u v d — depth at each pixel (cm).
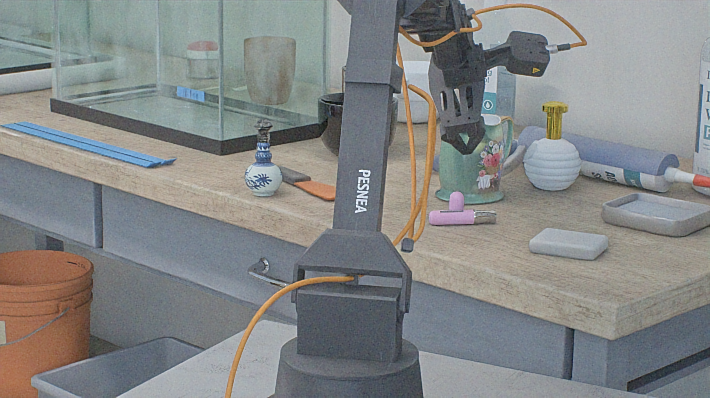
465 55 177.8
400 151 217.5
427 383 151.5
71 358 286.8
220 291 205.5
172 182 199.8
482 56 177.0
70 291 282.7
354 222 134.7
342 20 264.0
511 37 177.4
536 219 182.8
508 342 170.1
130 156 211.9
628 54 223.0
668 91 219.1
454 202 181.5
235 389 149.2
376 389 130.9
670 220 175.3
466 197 189.1
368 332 133.5
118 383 262.3
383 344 133.5
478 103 177.4
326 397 130.7
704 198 193.8
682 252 170.1
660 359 170.5
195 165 207.3
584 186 199.0
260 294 199.6
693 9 213.9
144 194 204.6
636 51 221.9
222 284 204.9
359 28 136.5
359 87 135.9
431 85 180.6
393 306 132.5
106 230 222.2
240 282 202.1
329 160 211.3
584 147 201.4
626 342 163.1
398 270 133.0
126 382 263.6
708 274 163.2
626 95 224.4
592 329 154.1
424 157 214.0
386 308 132.6
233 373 121.0
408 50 254.1
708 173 193.6
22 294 278.4
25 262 300.1
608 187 198.7
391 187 197.0
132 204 216.6
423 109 234.4
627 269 163.6
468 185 188.8
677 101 218.3
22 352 281.8
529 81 236.9
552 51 177.6
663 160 193.6
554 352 165.6
